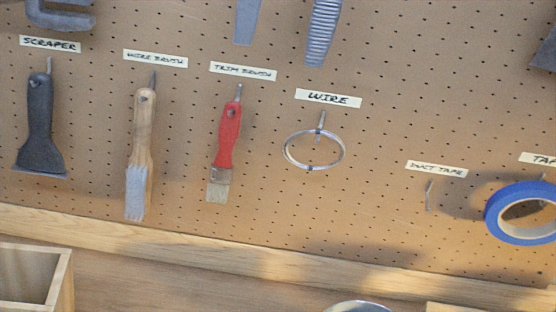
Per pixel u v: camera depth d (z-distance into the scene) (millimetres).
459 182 1067
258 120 1053
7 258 1114
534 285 1190
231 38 967
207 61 999
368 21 914
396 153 1051
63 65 1045
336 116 1025
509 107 963
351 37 934
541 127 975
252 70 996
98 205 1235
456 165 1046
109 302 1234
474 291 1232
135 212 1174
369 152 1058
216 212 1197
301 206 1155
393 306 1267
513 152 1012
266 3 922
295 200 1149
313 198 1139
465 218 1113
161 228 1247
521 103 955
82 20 921
